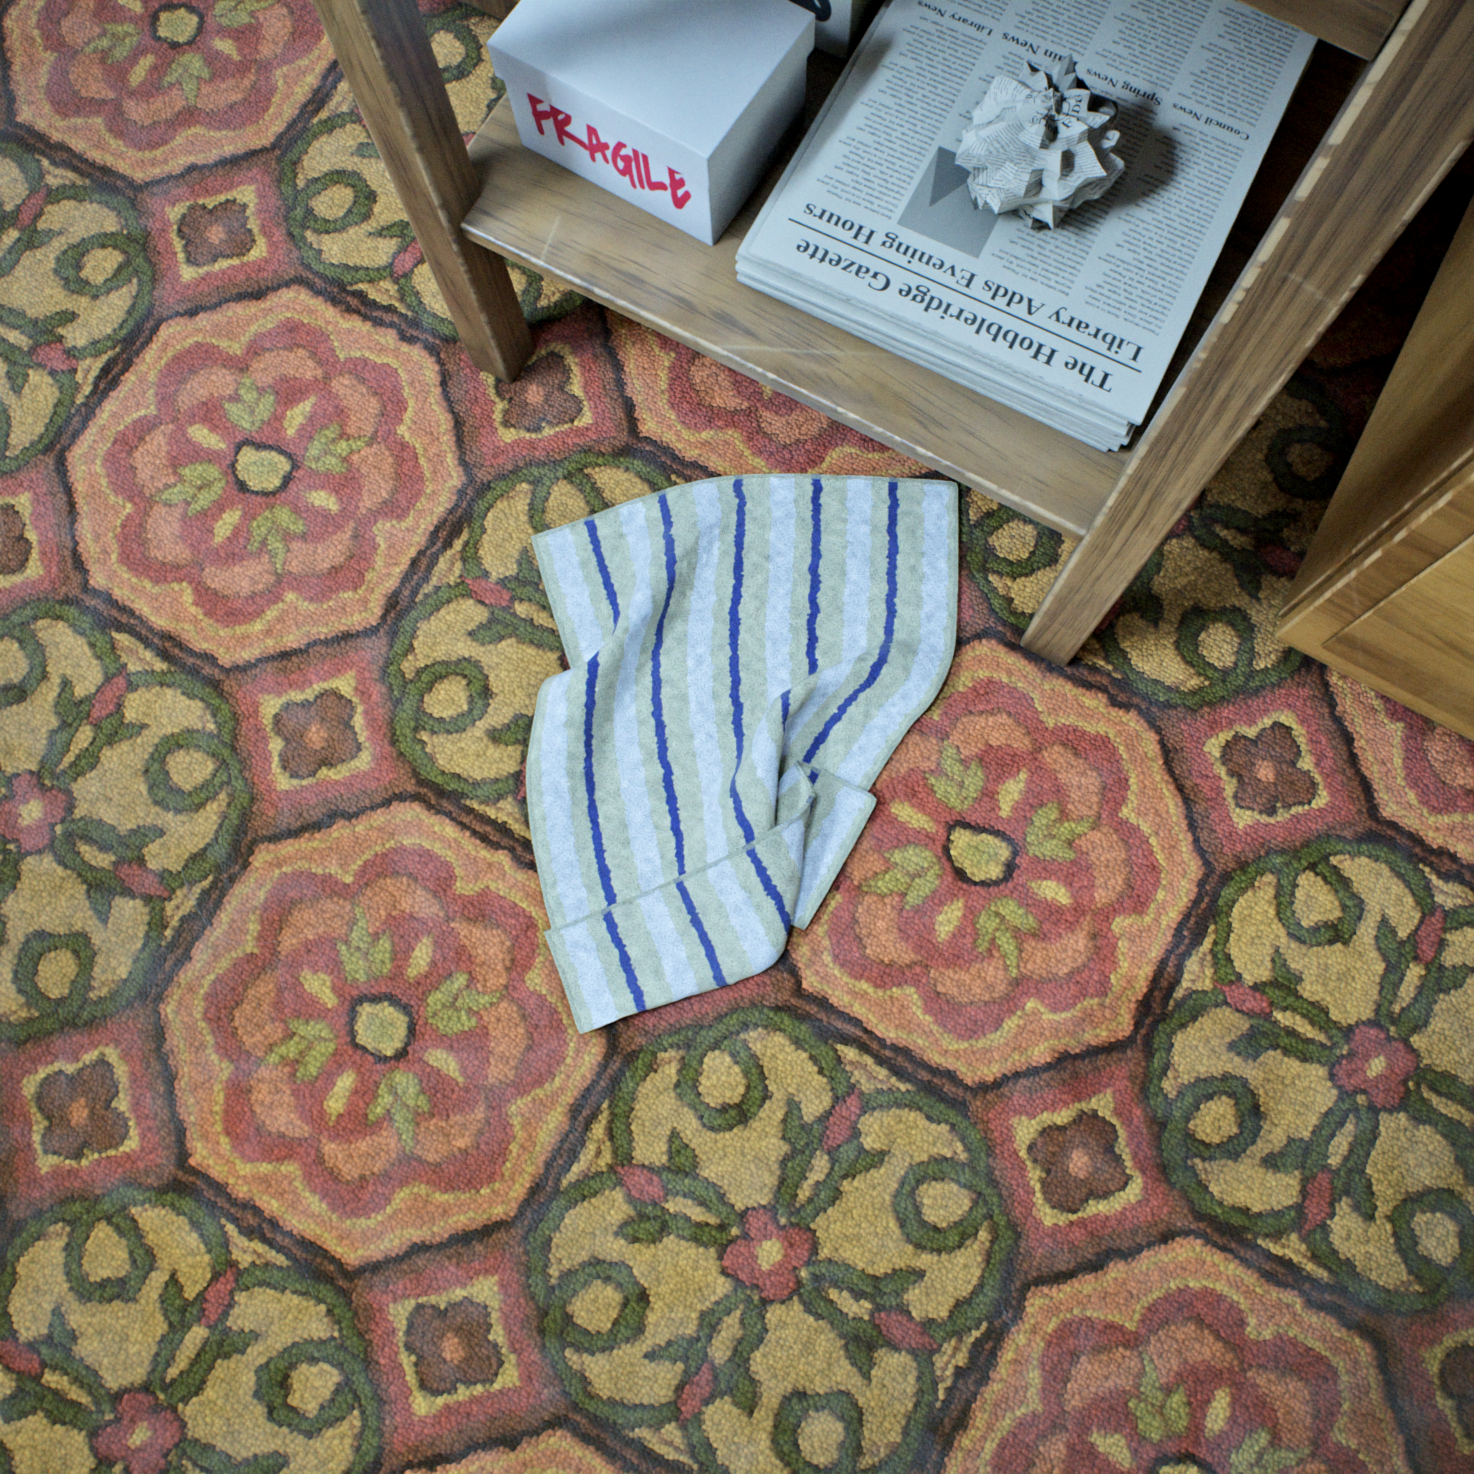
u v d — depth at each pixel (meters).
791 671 1.035
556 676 1.018
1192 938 0.990
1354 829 1.008
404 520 1.070
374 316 1.114
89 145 1.157
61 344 1.110
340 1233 0.944
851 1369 0.922
